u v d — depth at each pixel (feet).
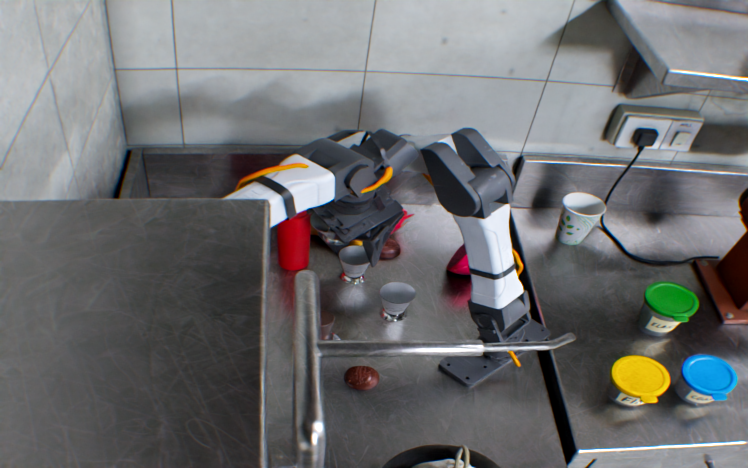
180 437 1.418
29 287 1.615
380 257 4.757
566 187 5.083
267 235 1.805
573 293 4.741
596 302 4.713
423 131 4.657
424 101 4.438
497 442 3.964
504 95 4.437
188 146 4.586
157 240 1.750
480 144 3.462
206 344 1.569
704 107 4.601
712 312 4.776
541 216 5.195
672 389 4.324
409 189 4.989
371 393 4.082
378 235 4.234
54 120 2.991
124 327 1.573
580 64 4.252
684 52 3.409
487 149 3.478
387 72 4.218
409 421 3.991
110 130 4.036
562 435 4.657
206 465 1.385
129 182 4.288
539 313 4.604
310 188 2.898
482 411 4.084
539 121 4.646
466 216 3.498
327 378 4.113
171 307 1.623
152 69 4.026
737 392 4.363
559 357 4.386
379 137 3.197
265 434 1.457
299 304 2.335
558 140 4.804
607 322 4.613
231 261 1.730
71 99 3.211
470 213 3.468
